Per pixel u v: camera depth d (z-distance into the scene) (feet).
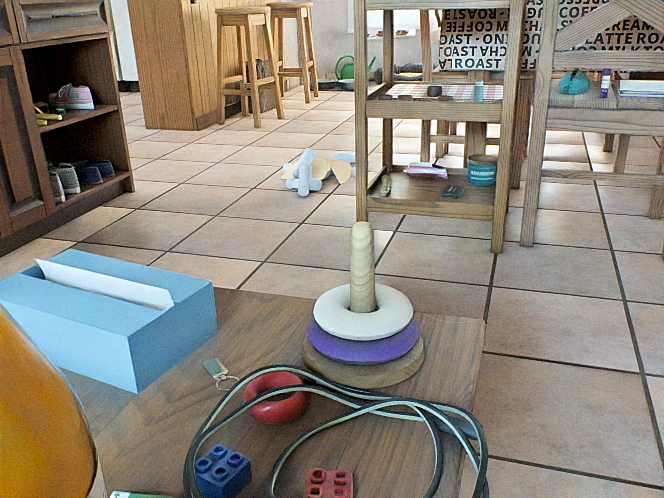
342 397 1.705
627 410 3.906
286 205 7.721
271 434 1.640
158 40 11.370
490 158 6.824
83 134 8.253
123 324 1.807
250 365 1.940
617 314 5.010
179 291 1.992
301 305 2.293
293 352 2.002
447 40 7.098
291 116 12.905
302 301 2.321
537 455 3.562
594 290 5.402
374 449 1.576
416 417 1.639
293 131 11.588
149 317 1.841
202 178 8.919
